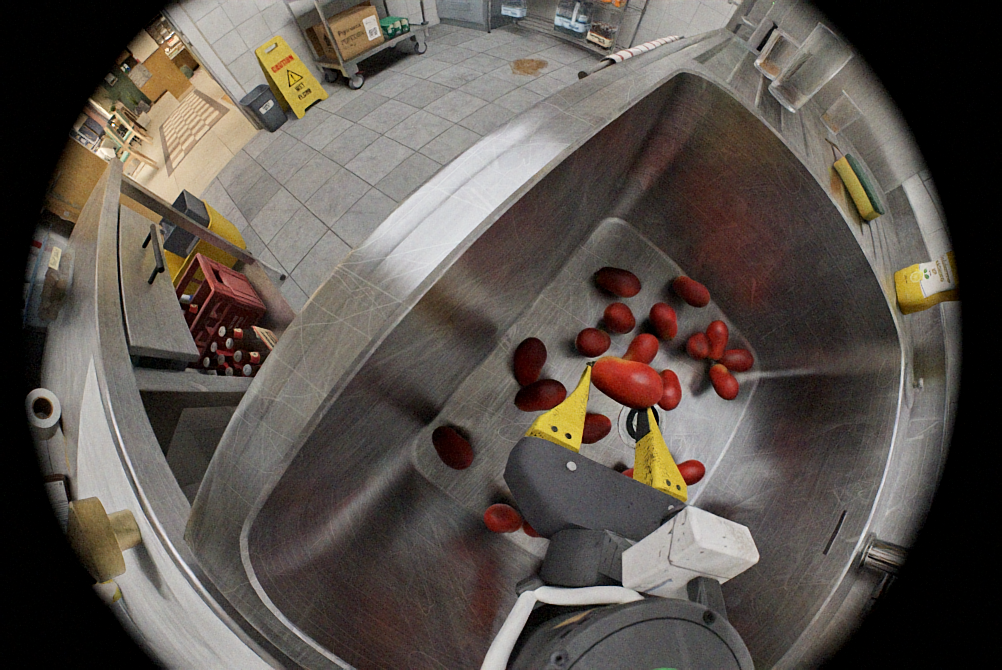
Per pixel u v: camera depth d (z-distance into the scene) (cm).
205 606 6.2
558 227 20.4
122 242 16.5
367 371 10.2
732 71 15.9
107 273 12.4
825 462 16.3
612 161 19.0
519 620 6.0
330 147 117.5
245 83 86.5
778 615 9.1
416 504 27.5
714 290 37.1
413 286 9.6
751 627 10.5
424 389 21.1
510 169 10.5
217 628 5.8
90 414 7.7
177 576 6.3
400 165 113.7
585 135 11.2
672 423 36.1
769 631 8.4
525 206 11.8
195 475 44.6
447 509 30.9
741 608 13.5
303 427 8.8
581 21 105.4
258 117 104.4
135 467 8.1
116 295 13.2
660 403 32.7
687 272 39.3
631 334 38.2
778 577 12.7
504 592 21.2
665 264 40.2
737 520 23.8
